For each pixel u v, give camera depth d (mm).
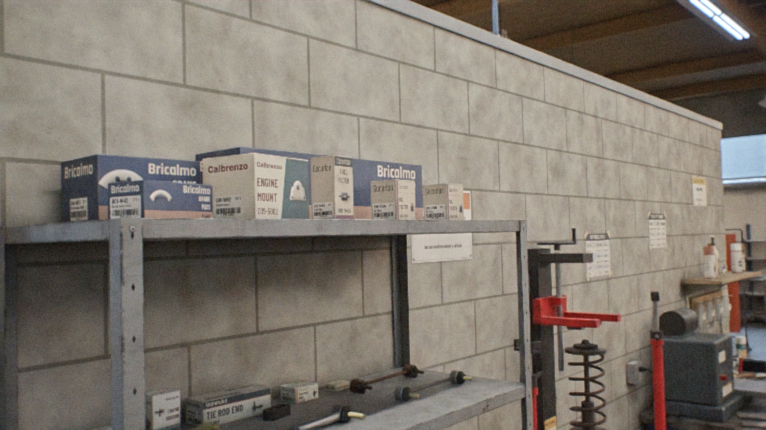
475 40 2610
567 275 3119
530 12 9754
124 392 994
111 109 1491
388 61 2214
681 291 4311
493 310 2631
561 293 2805
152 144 1562
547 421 2814
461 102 2524
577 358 3161
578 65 12918
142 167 1333
